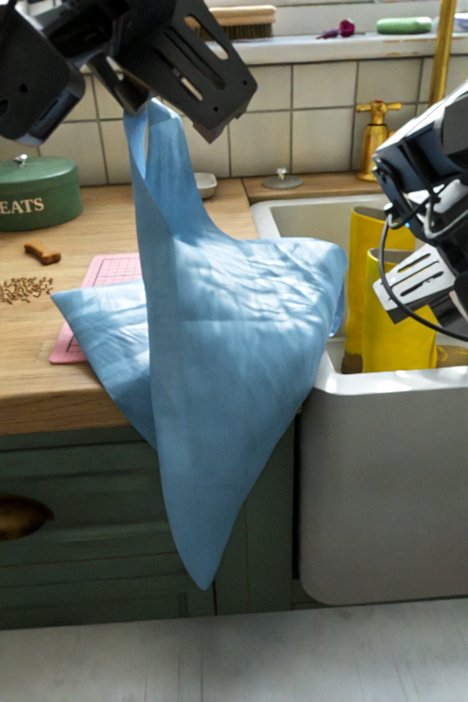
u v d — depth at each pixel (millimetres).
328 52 865
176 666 426
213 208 836
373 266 623
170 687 413
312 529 540
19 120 267
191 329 414
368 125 913
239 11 891
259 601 641
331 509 513
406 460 484
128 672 423
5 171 788
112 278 624
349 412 454
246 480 412
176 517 394
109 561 591
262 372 418
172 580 613
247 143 947
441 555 553
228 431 400
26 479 538
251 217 793
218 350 412
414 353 670
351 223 770
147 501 556
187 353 409
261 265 492
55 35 266
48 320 550
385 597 582
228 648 436
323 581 569
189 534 390
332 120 937
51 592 610
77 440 508
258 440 412
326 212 880
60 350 495
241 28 912
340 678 413
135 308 506
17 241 748
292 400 425
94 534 573
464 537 542
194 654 433
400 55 876
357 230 759
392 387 450
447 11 818
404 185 419
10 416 454
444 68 855
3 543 569
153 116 427
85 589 611
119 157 945
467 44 872
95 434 506
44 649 441
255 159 961
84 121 916
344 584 567
